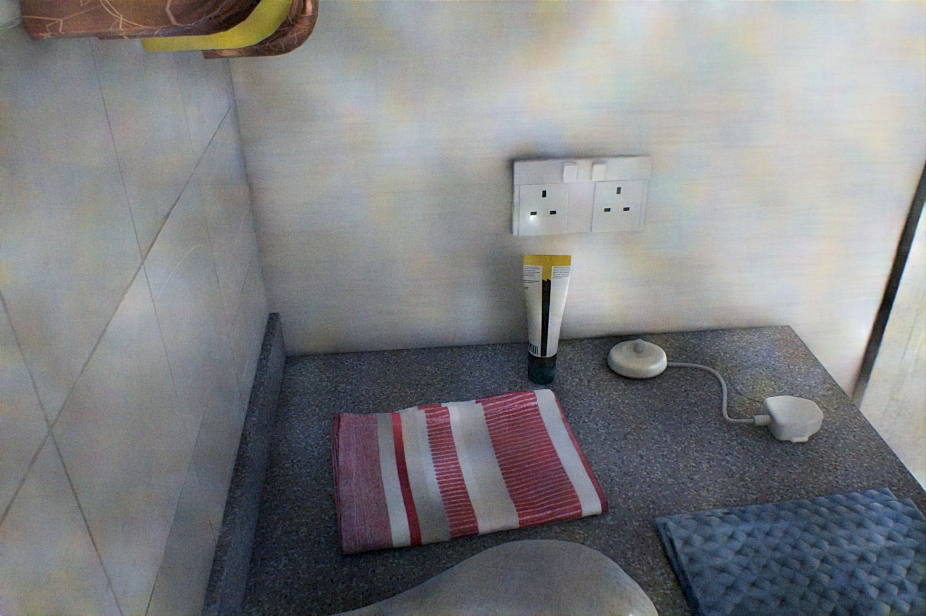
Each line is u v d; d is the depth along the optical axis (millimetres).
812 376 839
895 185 853
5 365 284
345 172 788
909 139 825
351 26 714
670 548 635
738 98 785
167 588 452
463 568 482
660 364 838
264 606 593
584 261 868
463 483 692
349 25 714
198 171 581
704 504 680
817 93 789
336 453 720
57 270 332
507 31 730
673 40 748
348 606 593
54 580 311
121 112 421
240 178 735
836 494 687
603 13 729
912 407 1033
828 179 842
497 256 854
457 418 765
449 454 725
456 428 757
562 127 784
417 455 728
